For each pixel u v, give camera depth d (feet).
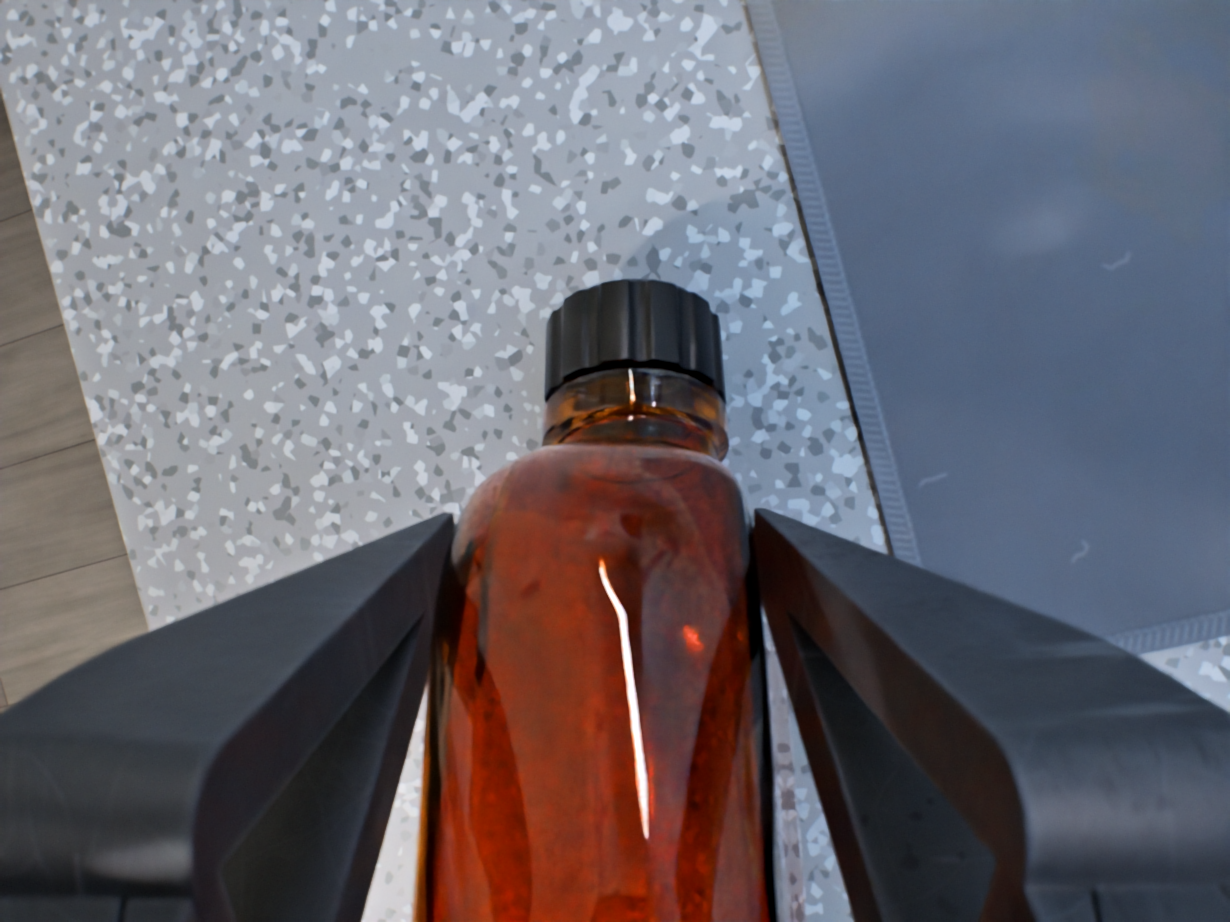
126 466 0.705
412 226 0.654
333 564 0.384
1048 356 0.580
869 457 0.603
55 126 0.698
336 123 0.659
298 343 0.675
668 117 0.619
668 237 0.624
